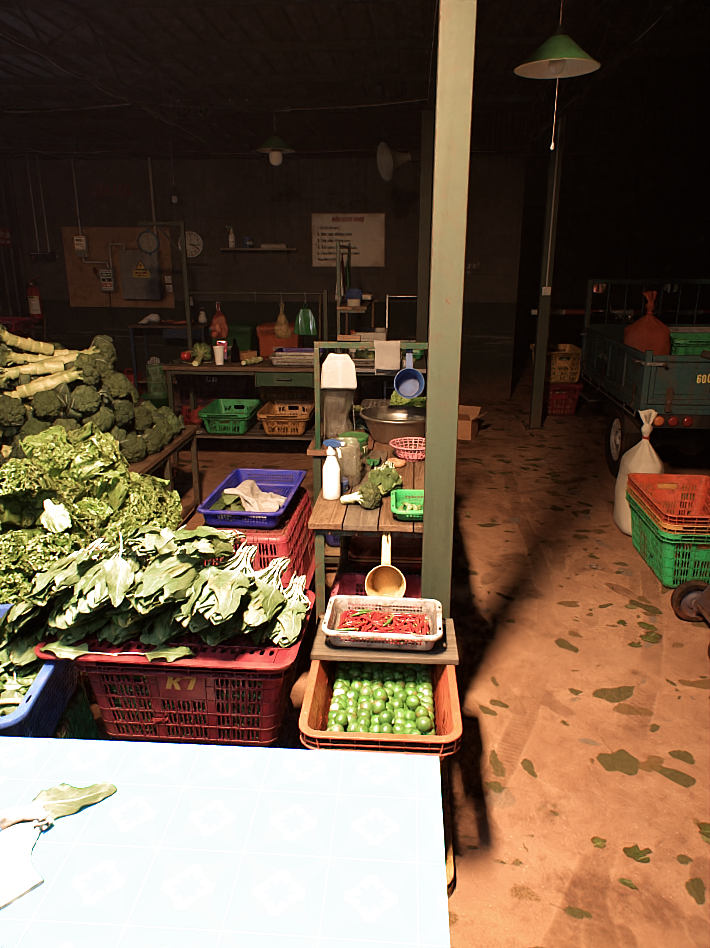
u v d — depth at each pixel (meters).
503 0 4.782
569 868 2.057
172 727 2.099
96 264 8.366
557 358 7.400
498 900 1.956
